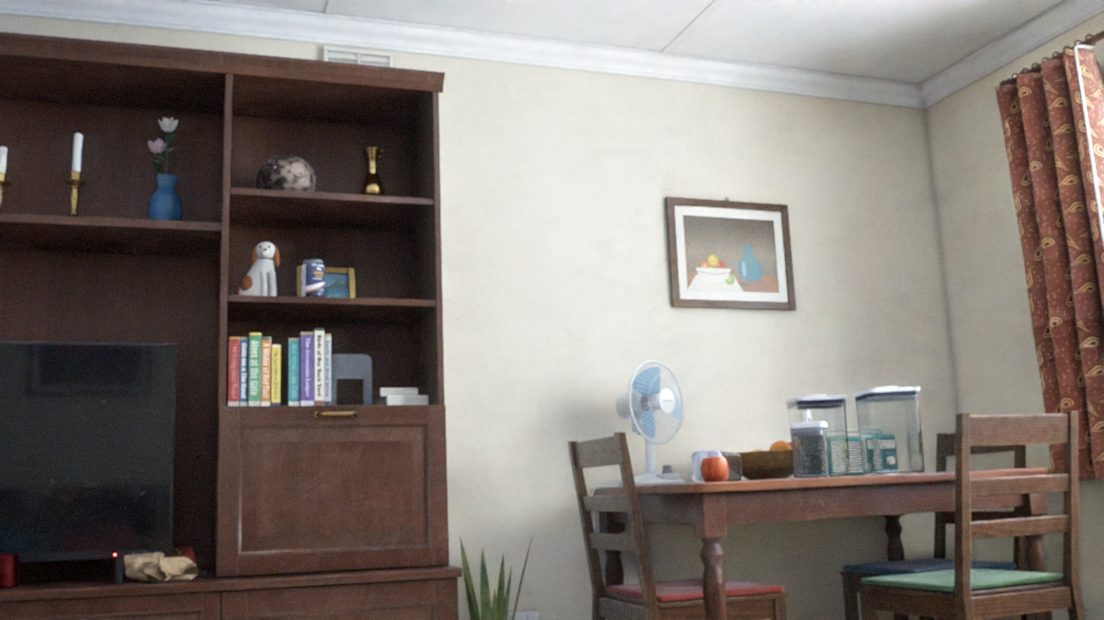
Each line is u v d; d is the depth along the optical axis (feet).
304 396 9.316
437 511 9.156
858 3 11.089
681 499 9.238
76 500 8.452
